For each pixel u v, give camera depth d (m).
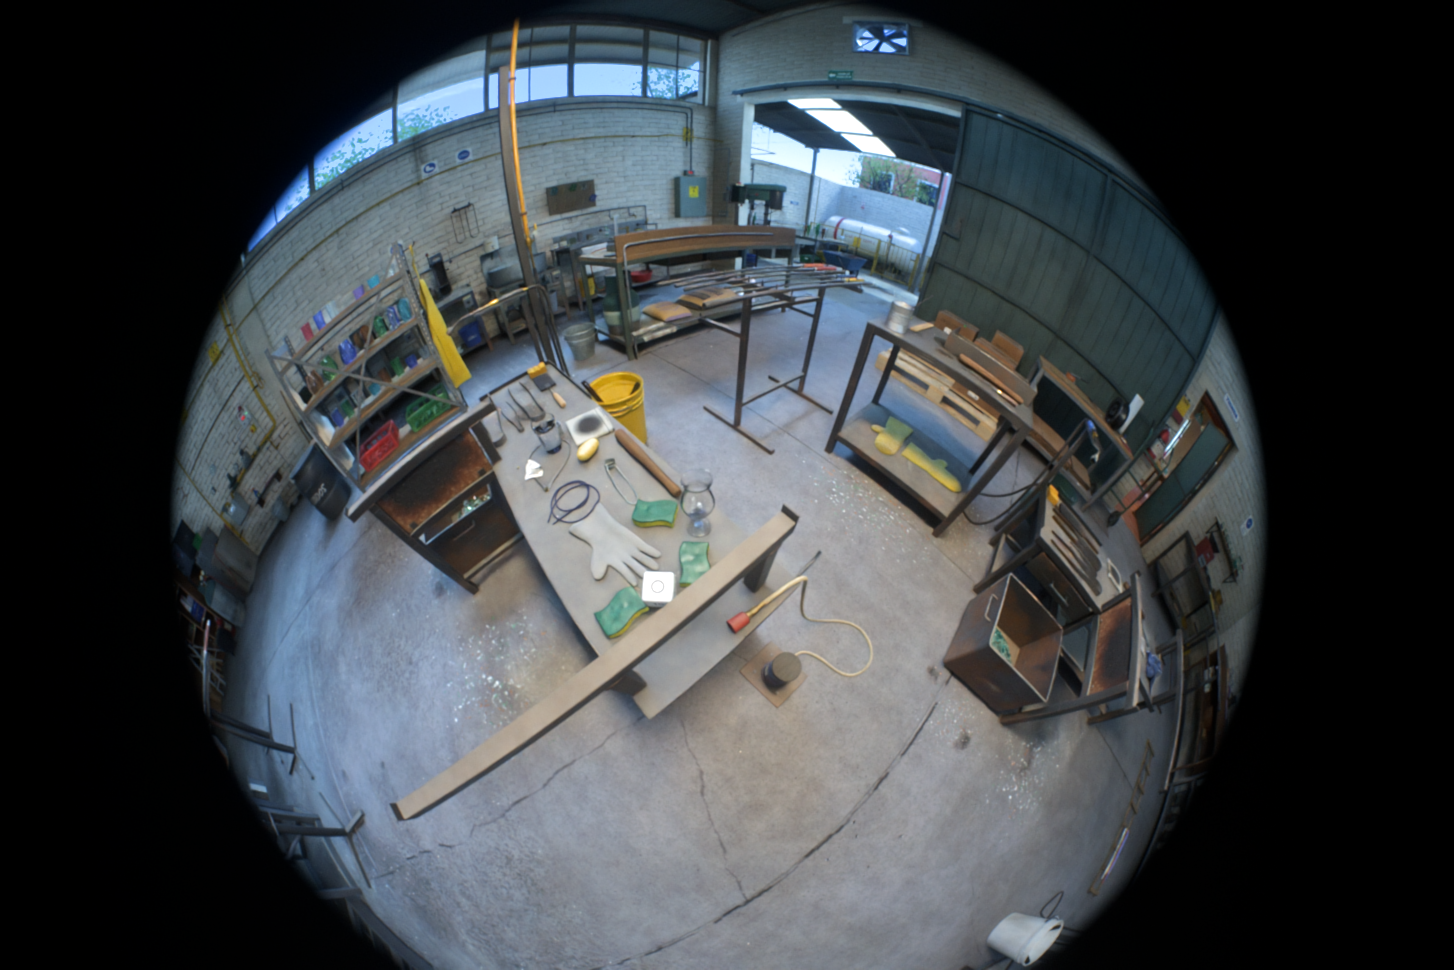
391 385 1.165
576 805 0.757
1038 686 0.733
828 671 1.080
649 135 1.817
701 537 0.787
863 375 2.284
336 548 1.209
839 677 1.066
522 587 1.219
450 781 0.264
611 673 0.404
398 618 1.049
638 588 0.707
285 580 0.932
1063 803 0.480
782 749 0.921
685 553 0.730
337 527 1.310
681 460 1.644
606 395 1.573
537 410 1.084
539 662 1.051
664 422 1.817
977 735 0.865
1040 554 0.850
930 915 0.360
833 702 1.013
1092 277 0.719
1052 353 1.612
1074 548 0.794
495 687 0.968
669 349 2.372
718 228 1.781
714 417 1.852
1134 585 0.462
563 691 0.382
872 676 1.062
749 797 0.821
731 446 1.713
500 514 1.164
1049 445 1.728
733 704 1.014
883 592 1.260
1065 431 1.899
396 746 0.691
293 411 1.043
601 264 1.681
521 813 0.693
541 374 1.249
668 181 2.657
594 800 0.779
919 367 2.253
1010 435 2.077
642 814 0.767
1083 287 0.883
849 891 0.548
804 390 2.071
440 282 1.748
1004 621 1.062
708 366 2.208
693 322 2.387
